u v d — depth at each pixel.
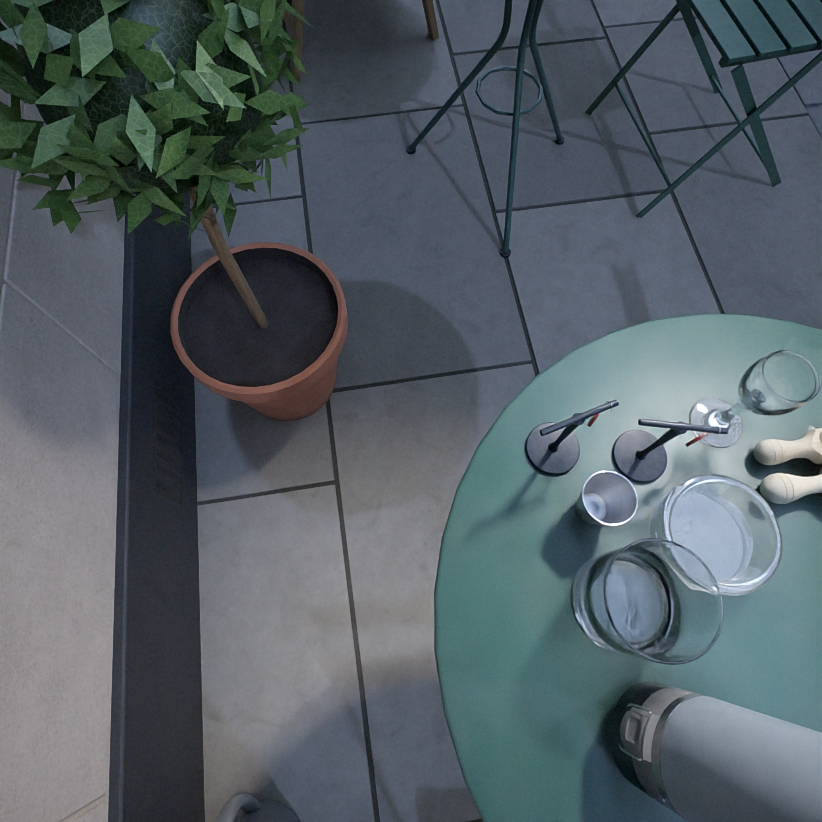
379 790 1.018
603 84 1.671
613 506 0.477
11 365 0.667
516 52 1.718
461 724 0.429
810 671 0.444
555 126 1.501
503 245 1.425
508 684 0.439
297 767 1.029
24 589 0.631
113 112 0.494
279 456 1.243
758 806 0.300
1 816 0.548
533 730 0.428
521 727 0.428
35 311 0.733
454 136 1.590
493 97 1.648
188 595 1.073
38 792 0.605
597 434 0.515
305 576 1.151
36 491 0.679
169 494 1.053
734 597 0.464
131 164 0.534
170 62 0.484
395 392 1.304
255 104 0.545
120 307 1.003
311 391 1.113
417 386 1.311
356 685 1.079
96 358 0.886
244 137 0.535
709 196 1.521
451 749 1.042
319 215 1.485
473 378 1.320
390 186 1.523
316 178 1.531
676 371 0.539
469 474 0.500
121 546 0.858
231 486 1.218
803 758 0.296
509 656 0.446
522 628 0.454
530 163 1.556
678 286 1.414
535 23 1.140
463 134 1.593
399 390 1.306
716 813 0.324
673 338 0.552
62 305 0.802
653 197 1.518
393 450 1.253
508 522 0.485
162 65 0.454
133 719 0.800
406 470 1.236
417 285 1.409
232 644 1.103
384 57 1.705
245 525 1.188
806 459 0.508
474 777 0.416
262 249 1.091
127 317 1.004
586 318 1.378
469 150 1.571
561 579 0.468
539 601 0.462
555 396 0.528
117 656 0.802
